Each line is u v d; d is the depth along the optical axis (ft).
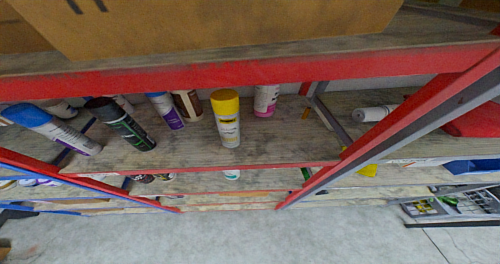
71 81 0.680
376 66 0.654
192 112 1.937
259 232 4.657
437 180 2.504
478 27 0.674
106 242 4.735
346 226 4.620
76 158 1.793
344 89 2.402
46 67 0.678
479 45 0.588
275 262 4.158
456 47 0.593
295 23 0.649
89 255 4.535
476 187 2.866
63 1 0.531
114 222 5.117
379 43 0.621
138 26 0.611
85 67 0.647
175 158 1.701
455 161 2.506
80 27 0.597
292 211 4.999
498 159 2.395
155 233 4.818
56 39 0.625
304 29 0.672
